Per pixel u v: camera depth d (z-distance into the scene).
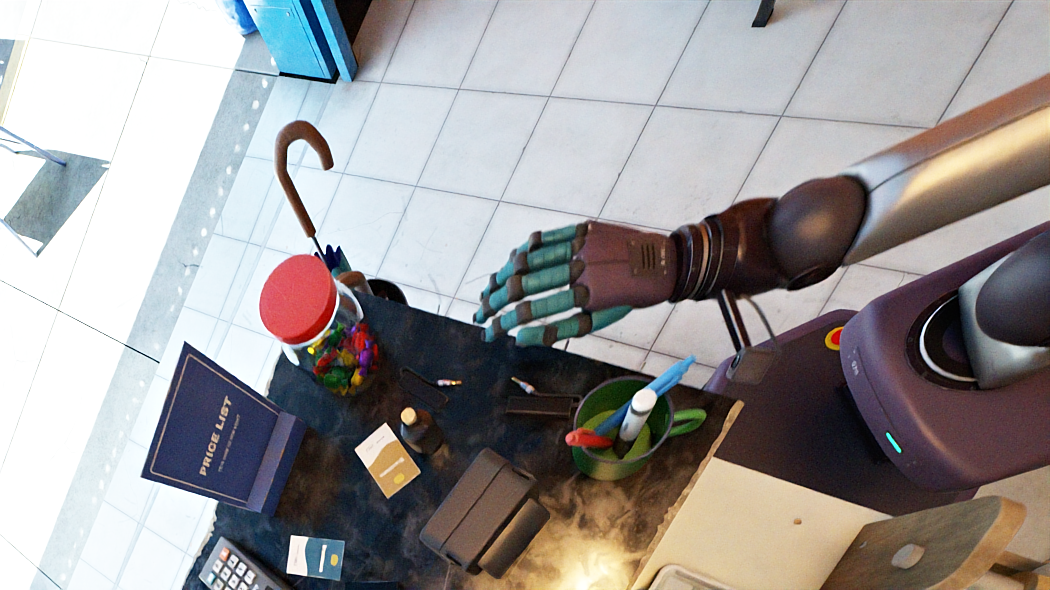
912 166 0.333
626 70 1.367
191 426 0.518
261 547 0.683
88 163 2.307
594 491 0.509
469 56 1.554
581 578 0.512
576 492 0.516
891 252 1.132
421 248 1.610
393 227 1.653
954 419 0.589
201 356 0.492
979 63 1.077
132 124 2.188
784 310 1.212
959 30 1.091
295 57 1.753
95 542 2.242
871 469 0.954
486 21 1.533
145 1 2.167
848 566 0.511
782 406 1.013
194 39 2.042
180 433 0.509
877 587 0.446
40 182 2.457
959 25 1.092
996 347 0.550
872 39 1.152
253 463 0.633
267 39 1.741
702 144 1.290
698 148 1.293
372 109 1.693
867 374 0.641
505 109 1.504
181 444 0.517
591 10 1.407
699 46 1.296
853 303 1.158
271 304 0.502
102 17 2.284
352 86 1.727
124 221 2.199
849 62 1.169
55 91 2.419
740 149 1.255
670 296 0.420
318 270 0.479
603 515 0.505
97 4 2.300
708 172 1.283
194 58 2.040
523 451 0.539
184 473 0.537
